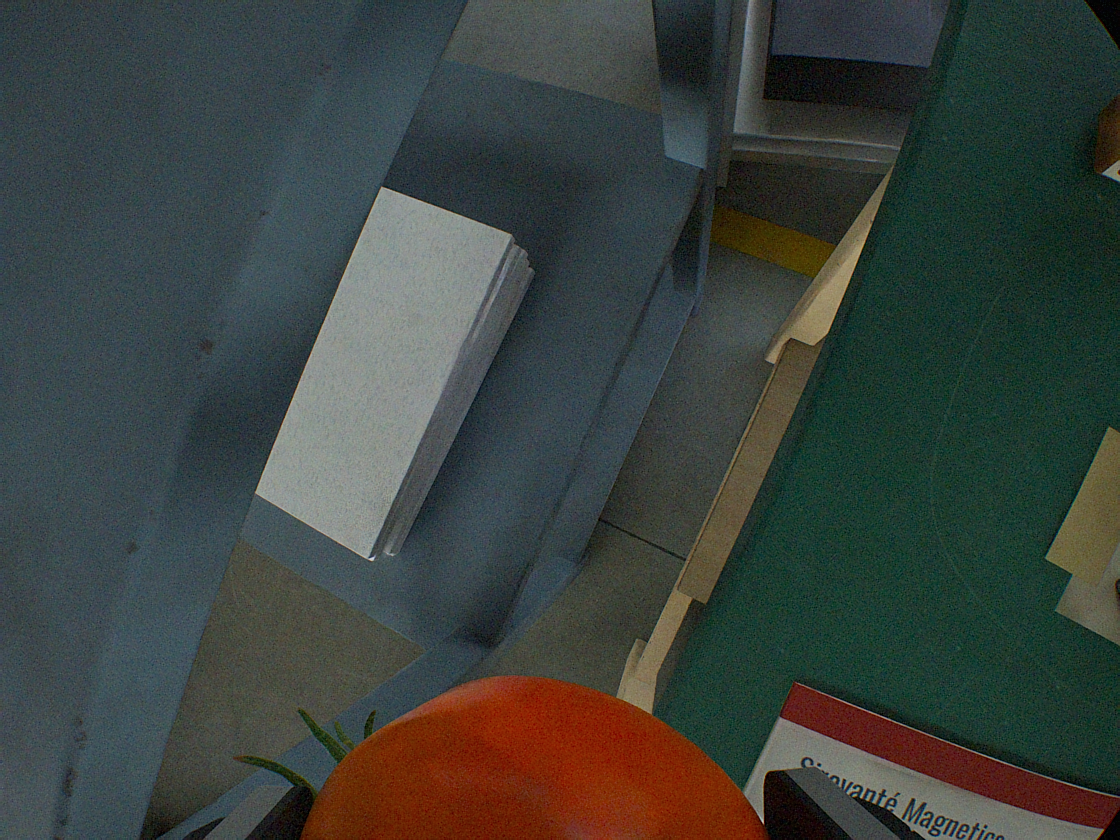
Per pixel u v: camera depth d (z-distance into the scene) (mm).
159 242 96
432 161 505
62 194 103
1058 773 155
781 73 712
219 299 92
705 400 923
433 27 107
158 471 94
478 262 425
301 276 105
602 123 470
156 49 100
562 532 844
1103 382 160
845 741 171
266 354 105
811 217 898
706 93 353
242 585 1109
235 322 95
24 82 110
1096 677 155
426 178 505
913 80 664
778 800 78
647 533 933
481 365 472
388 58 101
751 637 182
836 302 530
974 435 169
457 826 63
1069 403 162
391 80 104
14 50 113
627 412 831
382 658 1030
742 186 926
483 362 474
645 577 930
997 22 171
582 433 461
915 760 165
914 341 175
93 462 97
